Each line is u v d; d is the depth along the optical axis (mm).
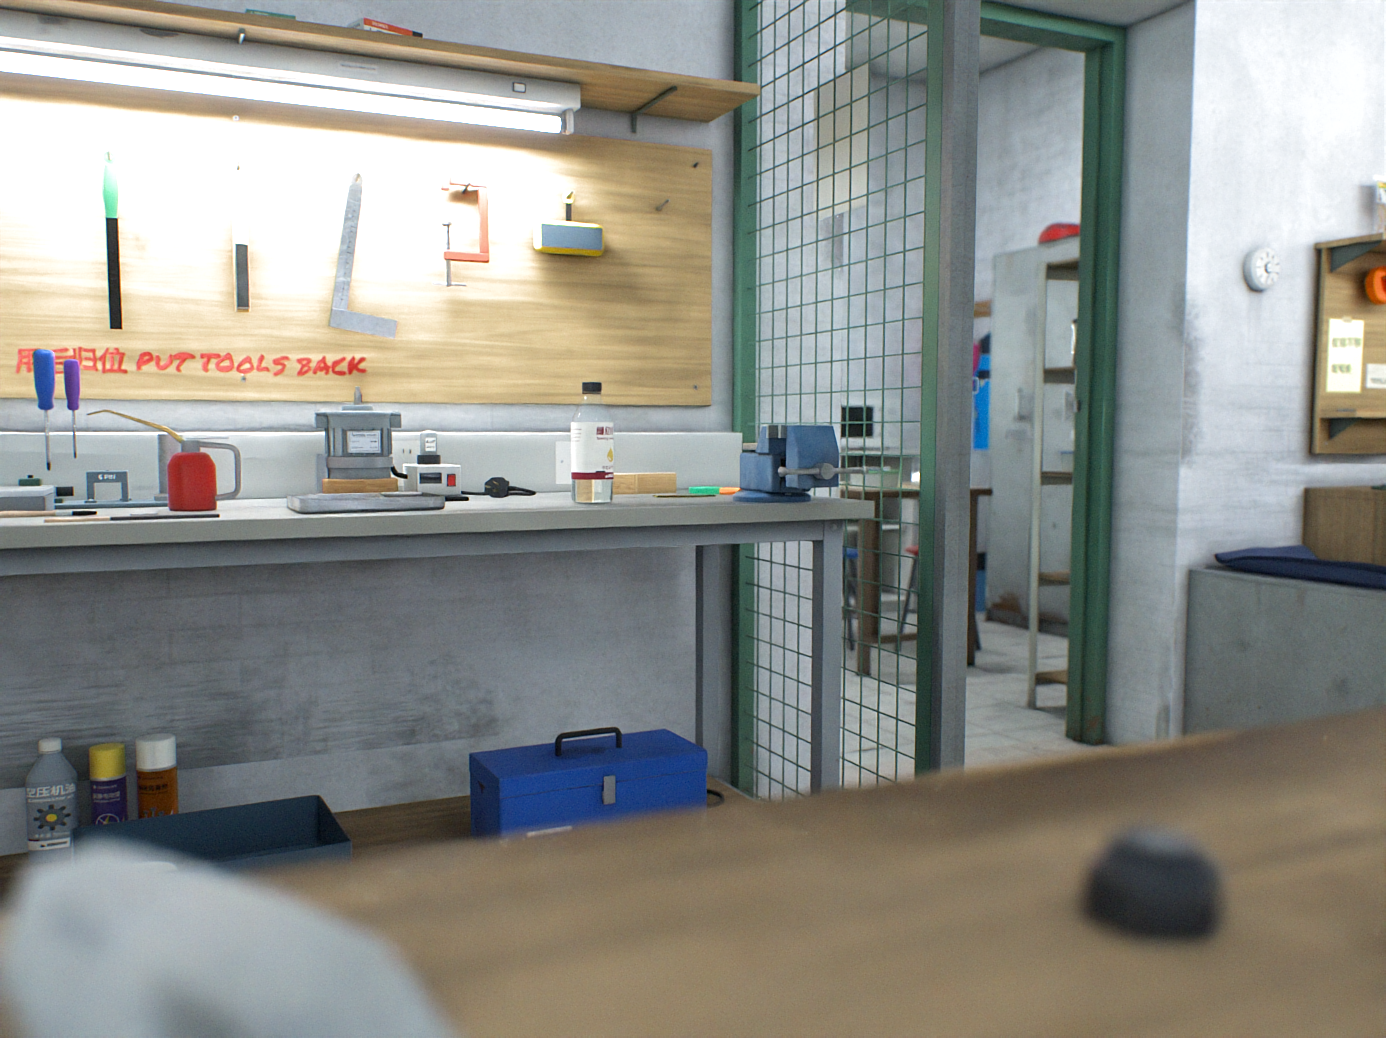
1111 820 493
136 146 2109
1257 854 453
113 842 1968
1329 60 3379
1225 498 3339
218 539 1636
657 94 2370
